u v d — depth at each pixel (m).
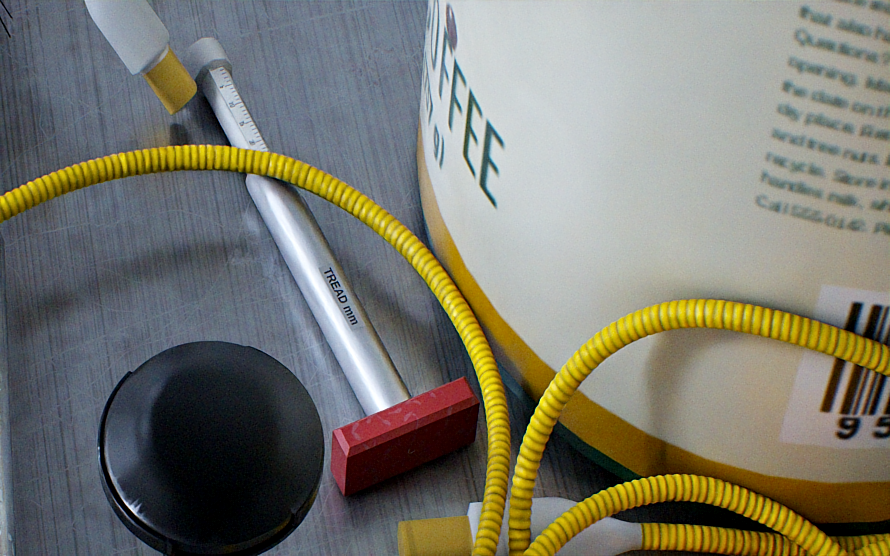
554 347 0.443
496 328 0.457
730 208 0.394
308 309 0.476
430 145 0.467
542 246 0.431
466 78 0.435
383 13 0.520
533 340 0.447
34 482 0.453
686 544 0.439
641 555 0.447
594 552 0.436
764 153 0.382
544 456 0.459
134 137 0.500
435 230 0.473
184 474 0.394
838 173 0.380
